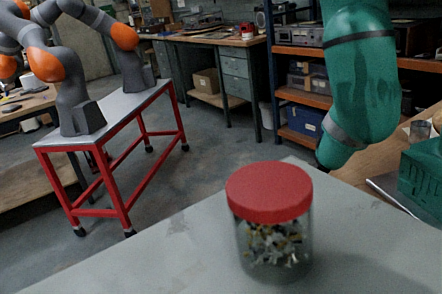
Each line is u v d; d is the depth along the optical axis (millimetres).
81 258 1693
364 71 334
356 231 296
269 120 2702
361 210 320
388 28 321
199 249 310
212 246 311
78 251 1748
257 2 2790
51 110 1828
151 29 3815
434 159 439
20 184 2173
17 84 4092
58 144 1513
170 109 3744
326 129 454
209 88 3306
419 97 1523
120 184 2337
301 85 2124
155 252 317
